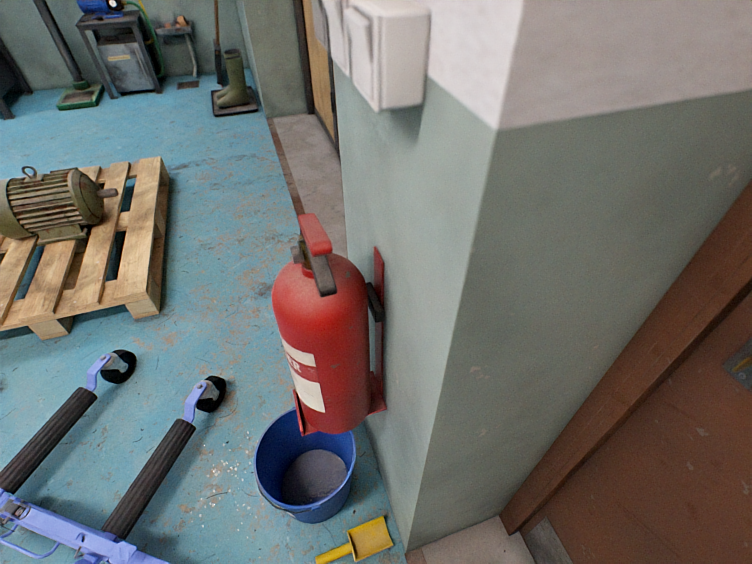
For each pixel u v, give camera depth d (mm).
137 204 2058
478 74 250
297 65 2962
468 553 1100
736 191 381
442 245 366
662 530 615
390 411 823
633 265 414
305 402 746
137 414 1393
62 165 2637
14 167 2621
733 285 408
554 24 211
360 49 319
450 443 608
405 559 1091
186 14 3576
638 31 230
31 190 1721
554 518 920
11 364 1542
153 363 1542
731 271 407
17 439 1333
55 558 1096
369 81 318
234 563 1086
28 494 1212
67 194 1758
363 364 692
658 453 588
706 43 251
